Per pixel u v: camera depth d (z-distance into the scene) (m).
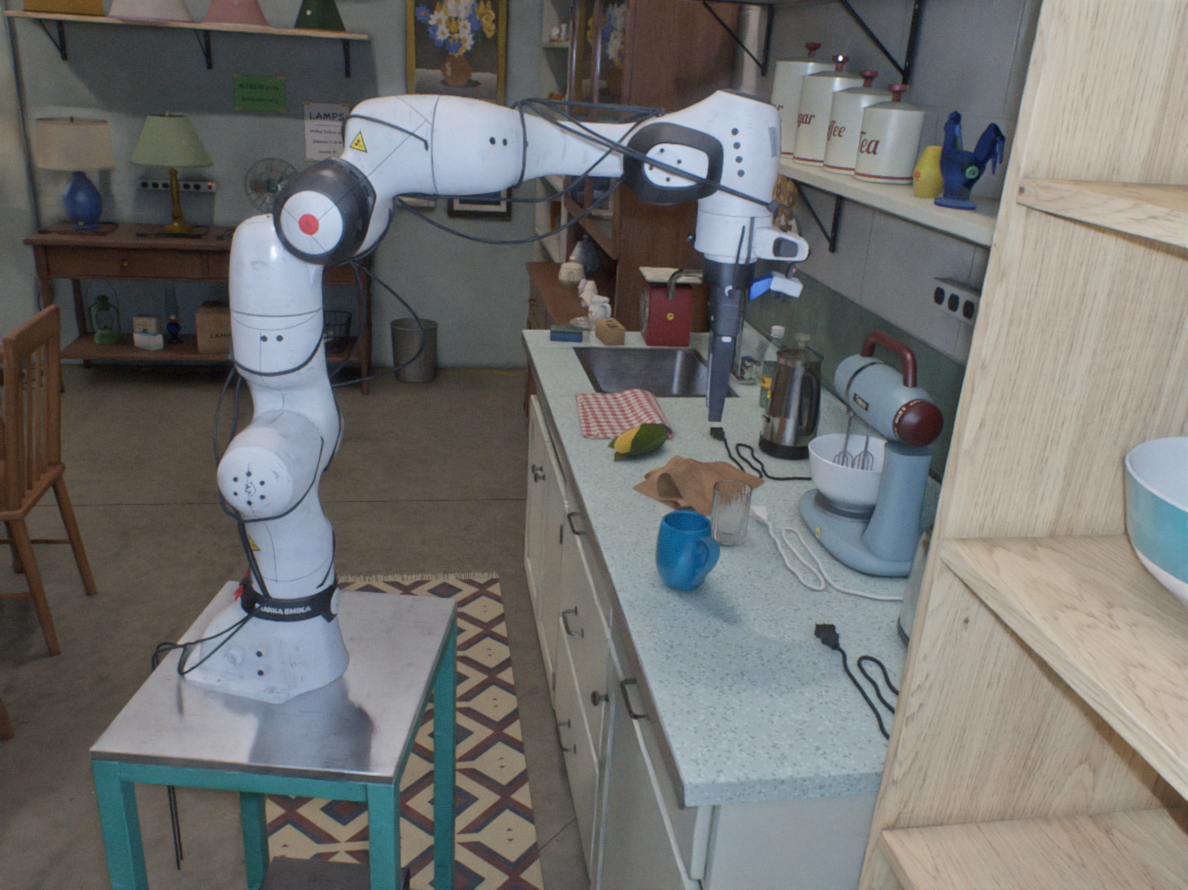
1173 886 1.032
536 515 2.970
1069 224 0.850
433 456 4.350
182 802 2.297
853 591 1.572
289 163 5.044
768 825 1.193
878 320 2.014
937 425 1.543
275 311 1.172
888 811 1.076
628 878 1.644
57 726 2.520
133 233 4.759
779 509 1.864
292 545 1.283
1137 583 0.888
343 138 1.141
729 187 1.104
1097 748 1.092
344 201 1.077
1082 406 0.922
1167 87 0.819
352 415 4.770
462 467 4.254
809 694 1.313
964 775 1.075
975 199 1.575
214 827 2.230
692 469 1.896
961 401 0.918
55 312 2.772
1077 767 1.098
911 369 1.578
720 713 1.262
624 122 1.226
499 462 4.331
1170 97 0.822
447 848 1.765
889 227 1.964
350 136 1.106
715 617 1.482
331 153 5.055
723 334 1.138
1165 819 1.127
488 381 5.395
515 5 4.940
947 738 1.050
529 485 3.101
